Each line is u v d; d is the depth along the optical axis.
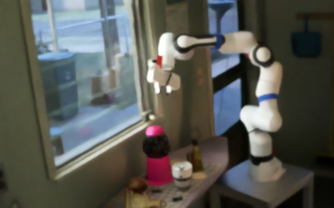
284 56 3.851
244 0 3.758
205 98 3.013
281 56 3.865
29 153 1.703
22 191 1.685
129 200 1.830
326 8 3.555
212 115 3.103
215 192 2.403
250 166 2.396
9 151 1.618
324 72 3.711
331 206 3.467
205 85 2.998
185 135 2.803
